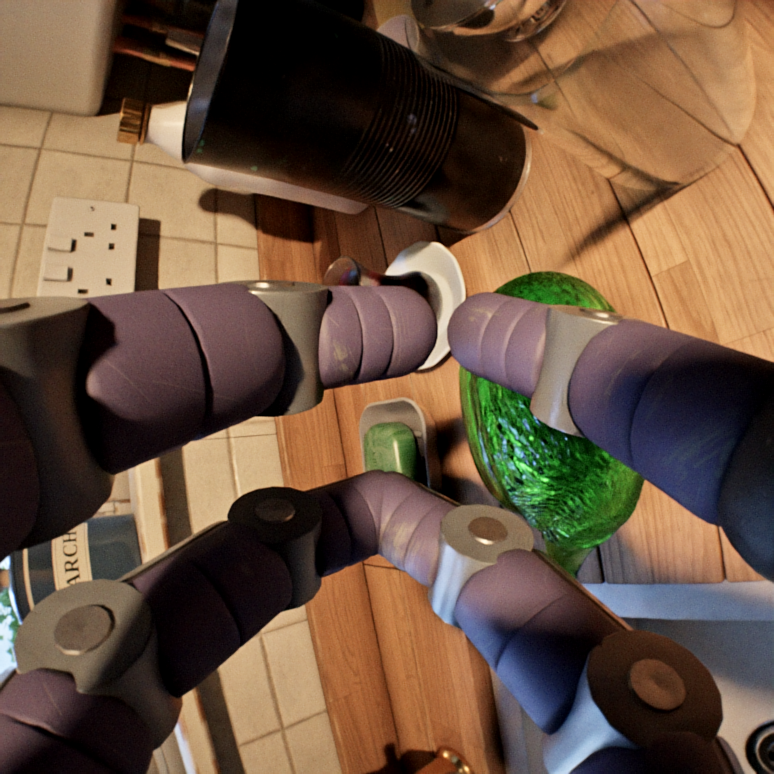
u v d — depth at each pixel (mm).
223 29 181
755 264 145
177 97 445
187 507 345
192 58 388
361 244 406
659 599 195
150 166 401
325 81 155
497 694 287
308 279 473
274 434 409
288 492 85
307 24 142
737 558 150
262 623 64
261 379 53
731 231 153
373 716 357
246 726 299
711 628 318
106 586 52
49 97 319
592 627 52
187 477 345
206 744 256
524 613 58
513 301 77
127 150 388
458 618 69
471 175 225
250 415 57
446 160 211
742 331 152
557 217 232
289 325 58
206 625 54
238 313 50
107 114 381
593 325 57
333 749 333
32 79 292
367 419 368
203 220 425
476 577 68
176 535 332
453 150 208
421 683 335
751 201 143
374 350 69
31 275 302
